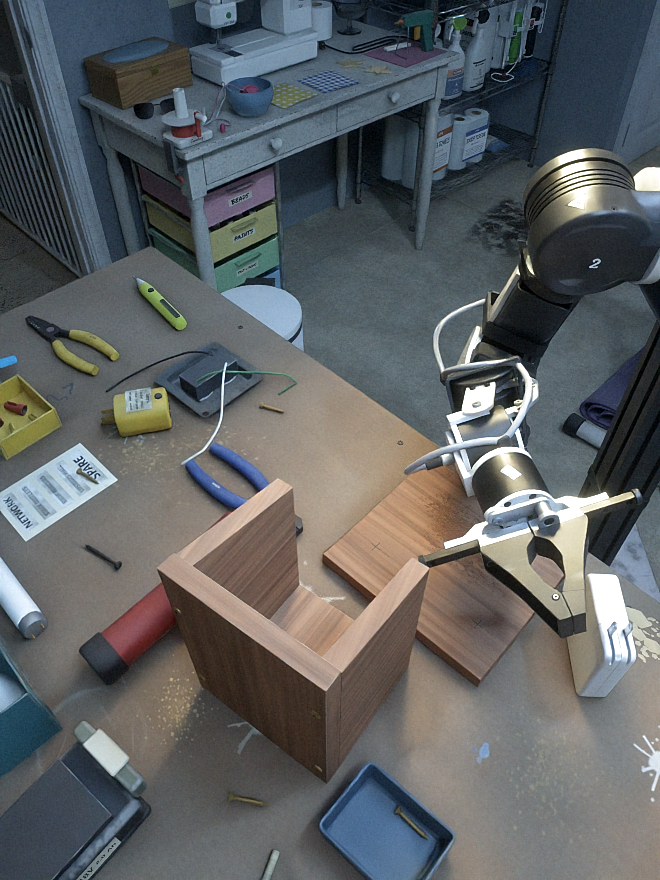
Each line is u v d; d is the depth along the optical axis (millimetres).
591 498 518
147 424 775
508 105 3155
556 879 484
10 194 2615
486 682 588
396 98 2050
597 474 877
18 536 693
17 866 451
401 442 782
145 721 565
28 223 2799
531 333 683
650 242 555
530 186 602
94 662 558
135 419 765
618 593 551
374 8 2337
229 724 564
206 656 506
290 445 779
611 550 945
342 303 2451
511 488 520
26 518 707
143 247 2357
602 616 537
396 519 689
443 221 2847
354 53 2122
